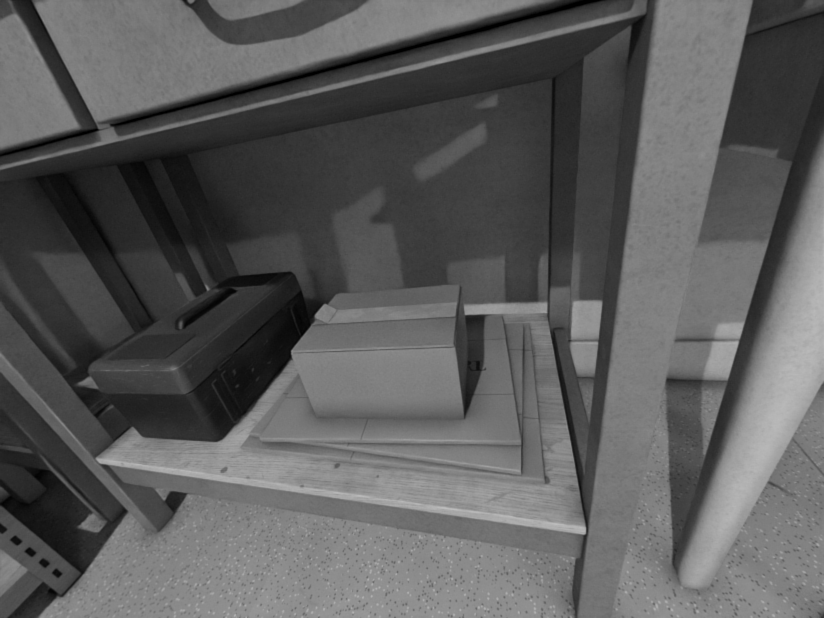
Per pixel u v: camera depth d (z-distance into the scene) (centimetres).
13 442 73.4
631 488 35.3
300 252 100.0
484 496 45.8
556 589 55.6
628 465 33.9
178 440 65.3
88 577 70.1
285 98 25.8
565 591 55.1
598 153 70.6
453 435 52.1
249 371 70.2
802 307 29.4
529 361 67.0
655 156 21.2
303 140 83.8
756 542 56.6
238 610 60.5
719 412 41.0
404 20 20.7
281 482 53.1
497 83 47.1
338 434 56.2
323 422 59.2
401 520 51.0
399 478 50.3
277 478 53.9
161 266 116.1
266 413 65.1
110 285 110.3
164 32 24.3
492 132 73.3
